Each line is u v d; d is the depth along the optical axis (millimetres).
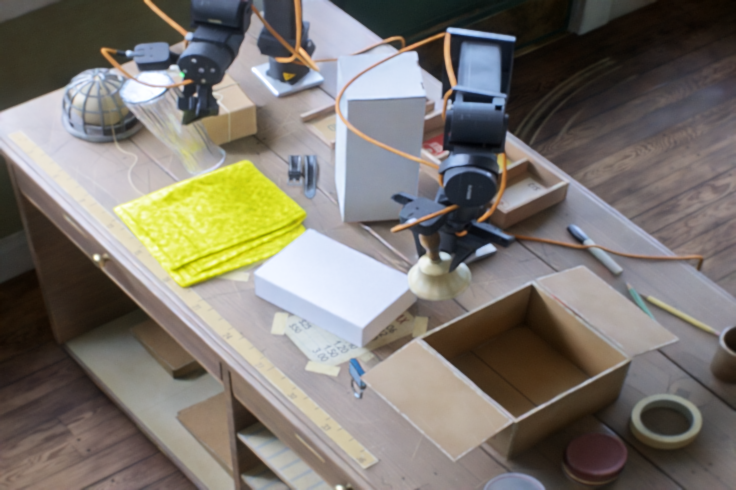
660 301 2446
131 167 2613
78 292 3212
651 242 2529
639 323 2282
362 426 2275
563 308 2276
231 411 2606
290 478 2610
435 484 2210
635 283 2469
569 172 3844
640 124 3964
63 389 3370
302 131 2683
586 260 2500
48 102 2719
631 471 2231
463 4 3833
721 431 2281
